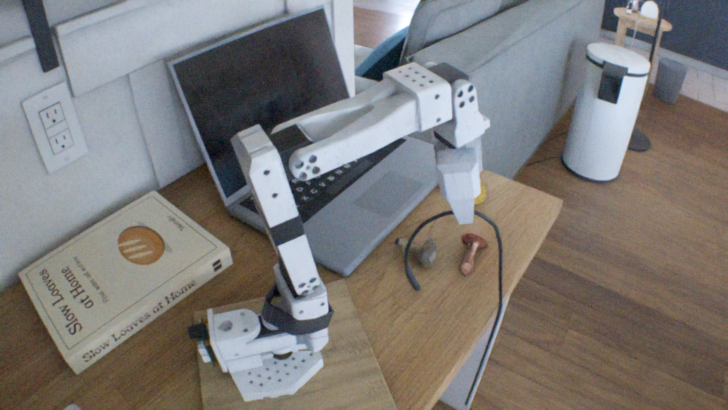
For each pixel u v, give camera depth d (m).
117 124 0.620
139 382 0.442
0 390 0.410
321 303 0.404
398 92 0.350
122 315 0.479
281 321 0.404
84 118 0.571
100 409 0.409
